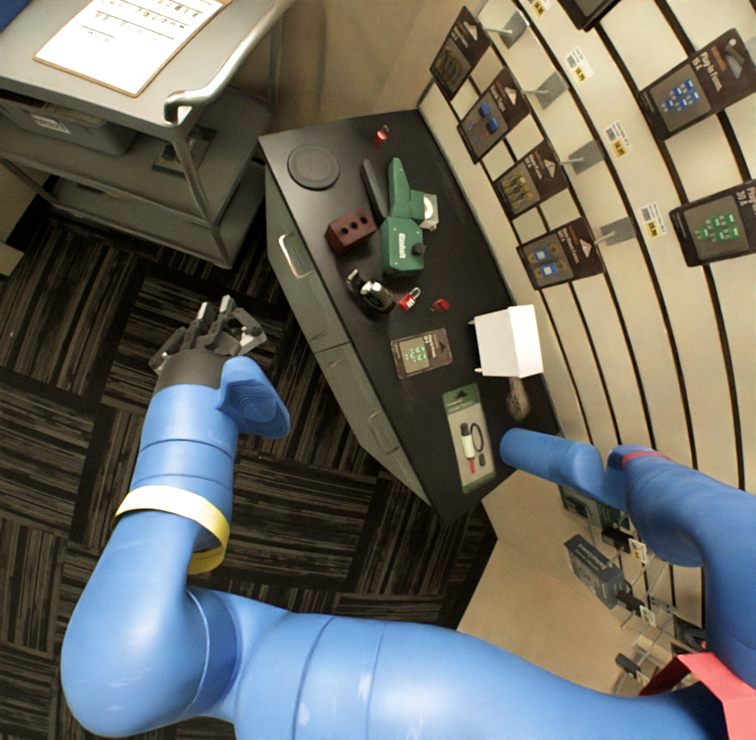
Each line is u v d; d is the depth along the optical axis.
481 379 0.655
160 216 0.976
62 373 0.947
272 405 0.233
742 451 0.363
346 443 1.324
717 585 0.090
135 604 0.101
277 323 1.253
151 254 1.087
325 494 1.279
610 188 0.395
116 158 0.643
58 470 0.915
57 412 0.931
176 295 1.118
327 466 1.290
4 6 0.264
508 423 0.676
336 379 1.005
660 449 0.491
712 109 0.236
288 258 0.621
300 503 1.239
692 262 0.287
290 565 1.203
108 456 0.991
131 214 0.939
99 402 0.993
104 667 0.079
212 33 0.420
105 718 0.070
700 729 0.065
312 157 0.544
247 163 0.766
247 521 1.159
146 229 0.958
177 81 0.401
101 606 0.099
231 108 0.752
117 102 0.367
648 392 0.478
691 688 0.088
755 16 0.164
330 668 0.091
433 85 0.569
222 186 0.741
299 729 0.074
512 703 0.077
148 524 0.137
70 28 0.328
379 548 1.346
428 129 0.650
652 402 0.477
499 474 0.661
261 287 1.237
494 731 0.069
